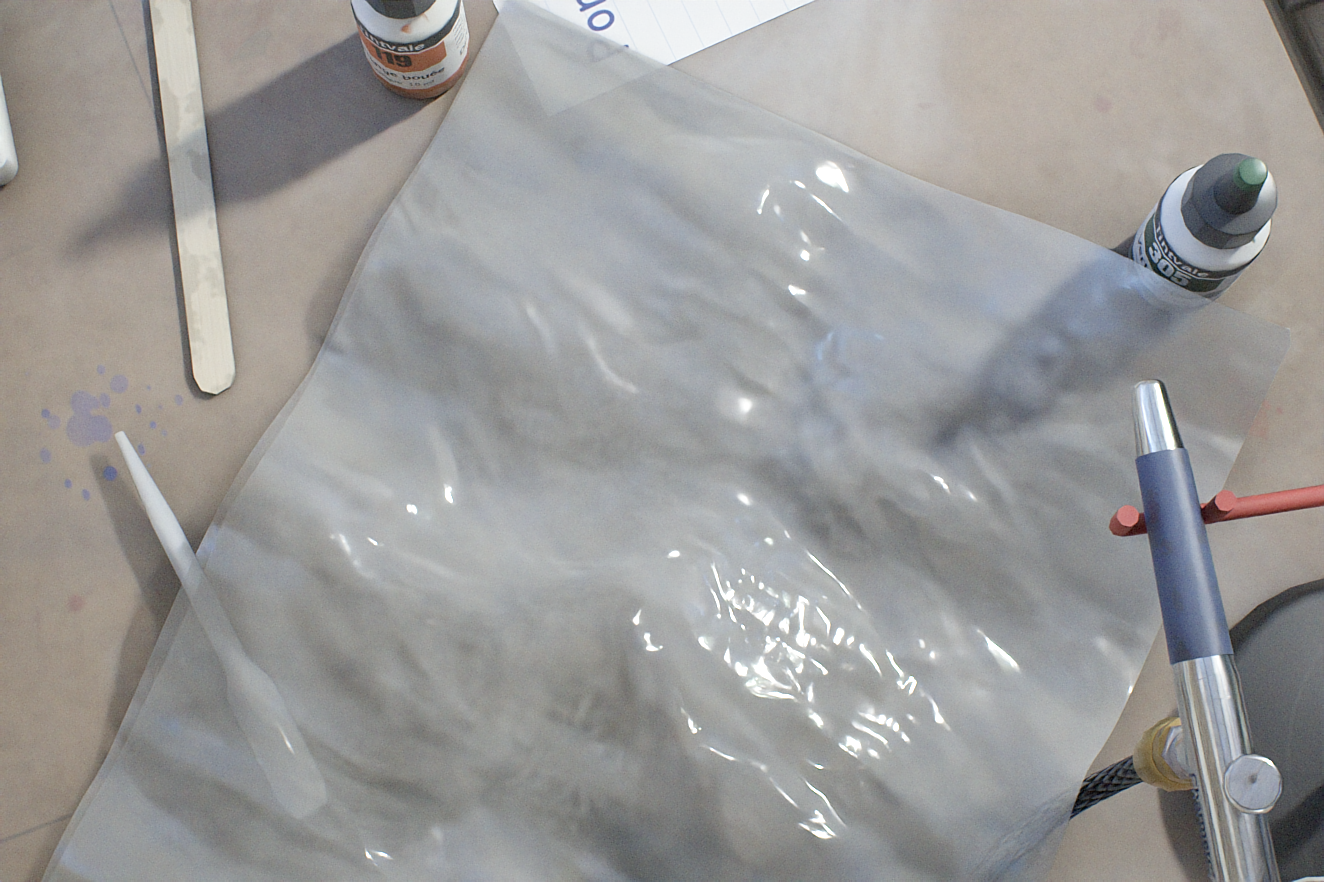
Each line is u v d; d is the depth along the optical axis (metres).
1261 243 0.560
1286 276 0.604
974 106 0.612
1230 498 0.479
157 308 0.600
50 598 0.585
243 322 0.599
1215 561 0.589
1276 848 0.563
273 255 0.603
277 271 0.602
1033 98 0.613
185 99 0.609
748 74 0.613
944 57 0.615
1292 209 0.607
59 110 0.610
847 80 0.613
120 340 0.598
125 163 0.607
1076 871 0.574
